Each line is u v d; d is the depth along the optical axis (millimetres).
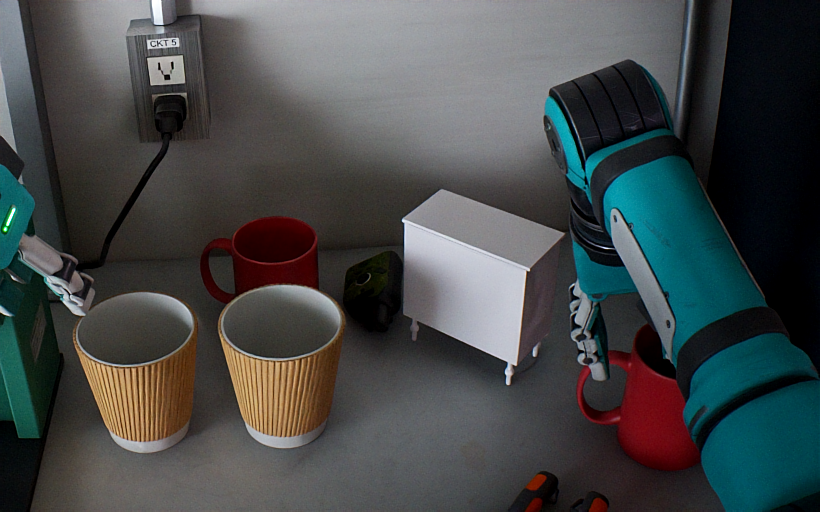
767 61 818
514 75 980
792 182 779
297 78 1005
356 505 744
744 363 410
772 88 811
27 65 973
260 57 1000
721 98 924
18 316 802
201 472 801
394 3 962
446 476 756
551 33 958
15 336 796
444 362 881
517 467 751
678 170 502
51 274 633
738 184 891
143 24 979
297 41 989
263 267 901
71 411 889
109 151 1061
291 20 980
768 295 827
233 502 766
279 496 765
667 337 466
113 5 992
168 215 1087
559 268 979
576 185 580
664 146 514
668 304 462
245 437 832
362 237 1075
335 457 795
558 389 823
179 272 1069
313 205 1064
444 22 965
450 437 795
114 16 997
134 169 1067
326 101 1013
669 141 516
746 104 867
